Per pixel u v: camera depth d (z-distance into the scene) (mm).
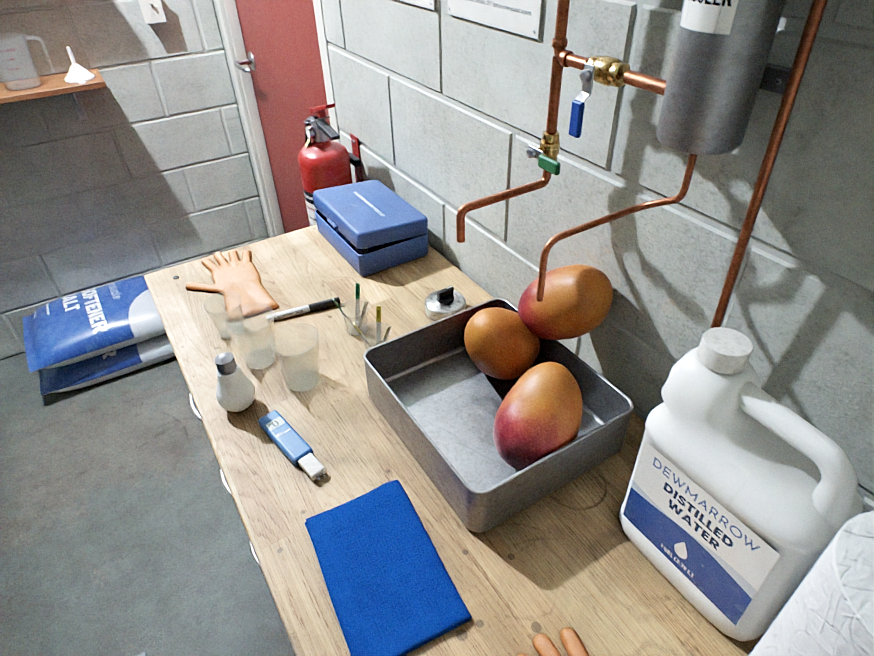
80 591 1588
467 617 618
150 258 2475
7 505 1814
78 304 2235
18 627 1515
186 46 2139
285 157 2200
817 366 595
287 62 1809
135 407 2137
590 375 810
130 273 2463
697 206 651
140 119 2183
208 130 2332
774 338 626
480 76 909
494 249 1052
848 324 553
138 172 2274
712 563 570
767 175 527
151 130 2222
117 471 1907
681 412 553
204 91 2250
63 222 2225
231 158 2439
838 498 474
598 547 685
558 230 876
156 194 2353
